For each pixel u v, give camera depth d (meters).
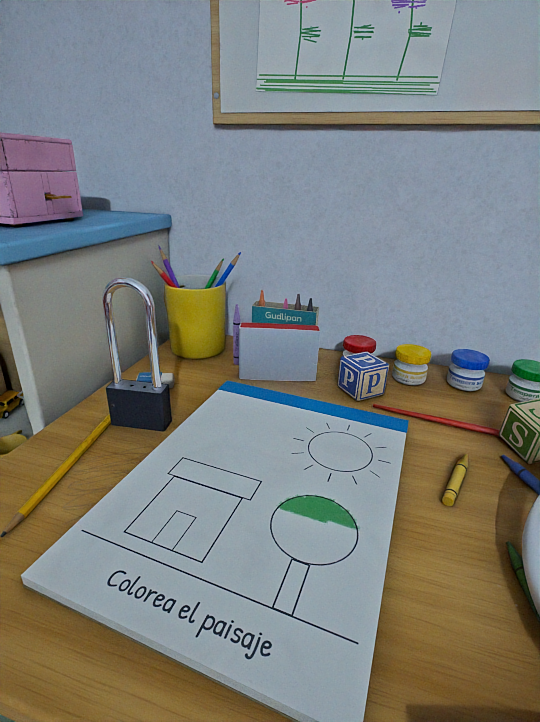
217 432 0.375
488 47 0.402
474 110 0.425
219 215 0.562
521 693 0.200
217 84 0.487
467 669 0.209
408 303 0.534
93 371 0.474
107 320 0.356
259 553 0.258
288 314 0.521
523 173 0.444
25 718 0.190
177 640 0.209
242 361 0.481
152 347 0.360
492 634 0.225
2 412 0.708
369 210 0.504
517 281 0.487
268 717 0.188
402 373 0.485
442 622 0.231
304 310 0.538
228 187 0.543
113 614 0.220
